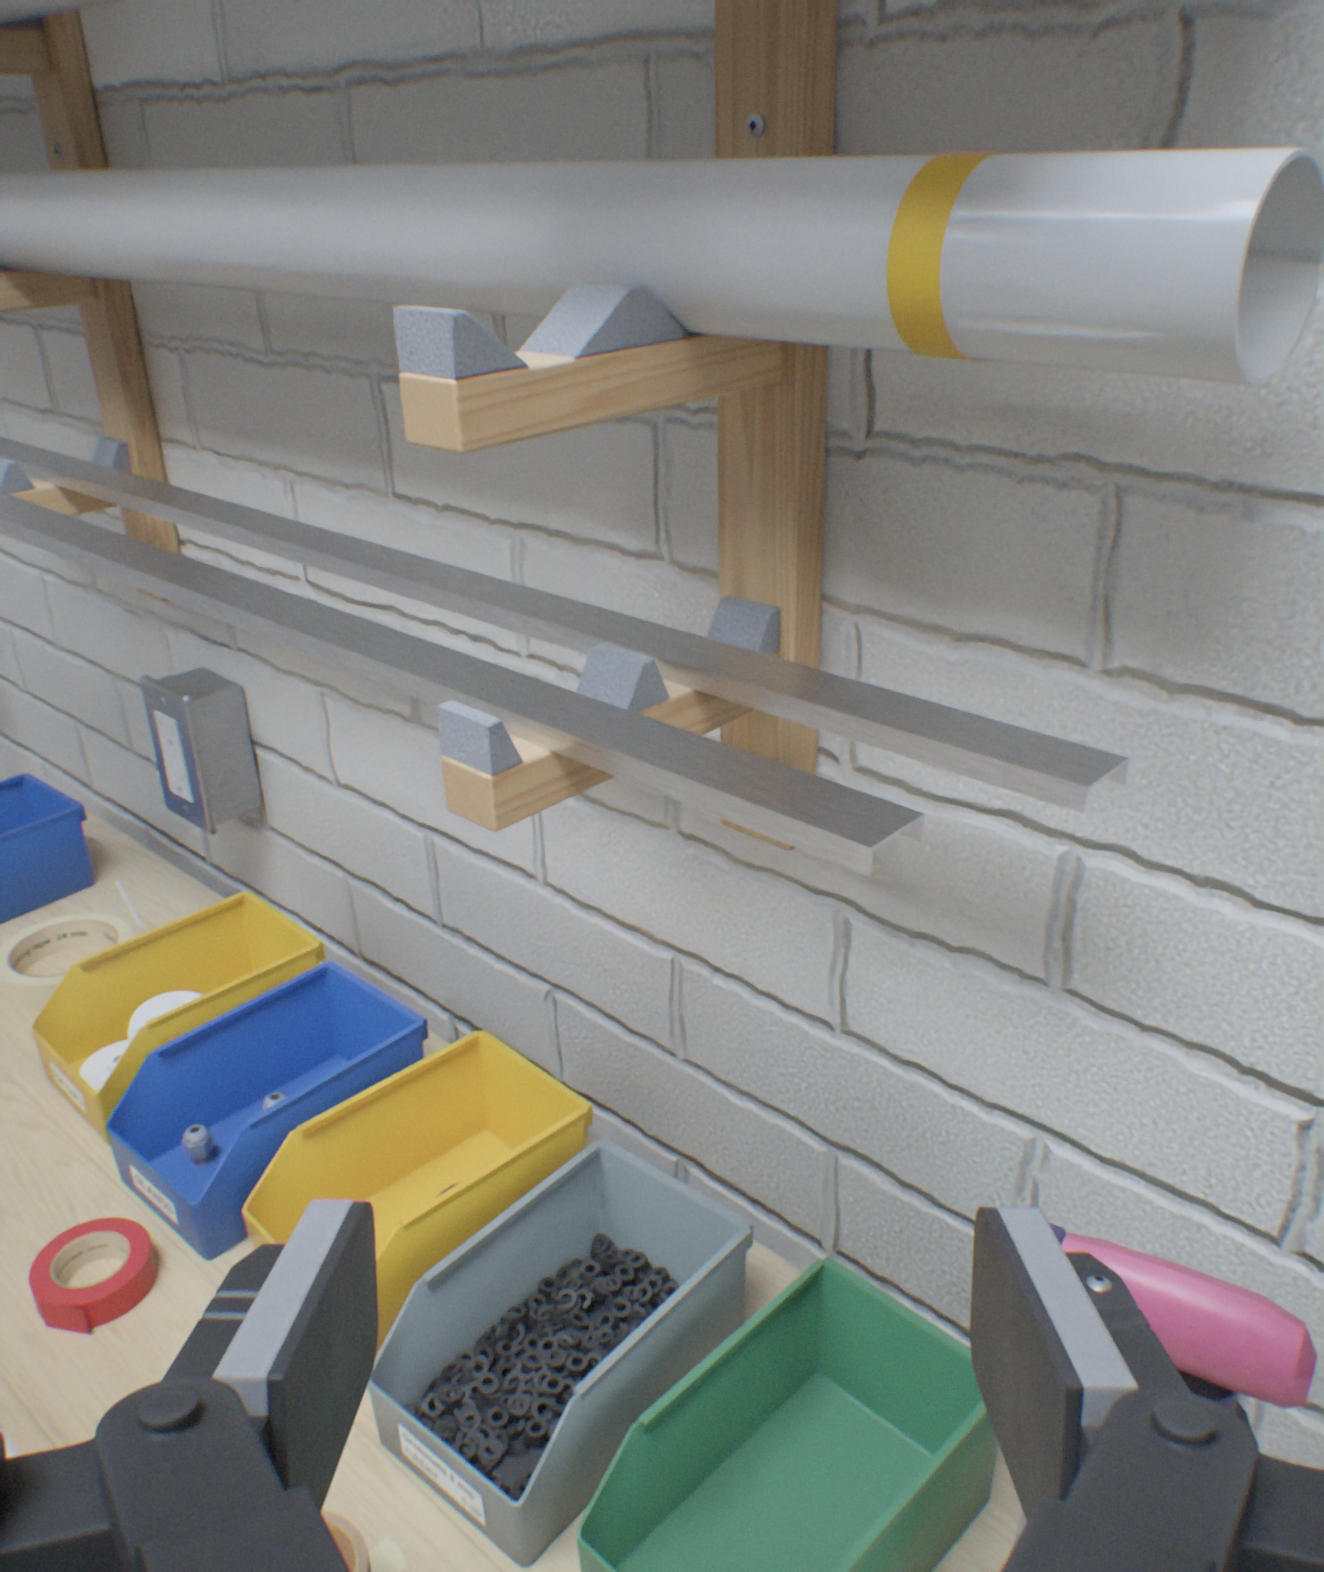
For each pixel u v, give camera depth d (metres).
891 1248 0.709
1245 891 0.499
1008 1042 0.605
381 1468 0.634
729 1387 0.614
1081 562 0.501
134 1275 0.723
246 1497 0.106
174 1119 0.833
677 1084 0.794
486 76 0.627
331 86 0.707
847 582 0.580
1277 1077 0.516
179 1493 0.107
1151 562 0.482
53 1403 0.673
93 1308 0.710
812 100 0.496
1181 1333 0.402
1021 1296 0.138
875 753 0.602
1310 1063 0.505
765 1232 0.783
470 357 0.425
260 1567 0.093
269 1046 0.874
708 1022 0.753
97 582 1.136
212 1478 0.109
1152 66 0.426
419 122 0.670
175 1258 0.758
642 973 0.781
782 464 0.555
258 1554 0.094
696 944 0.737
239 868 1.131
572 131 0.602
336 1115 0.755
